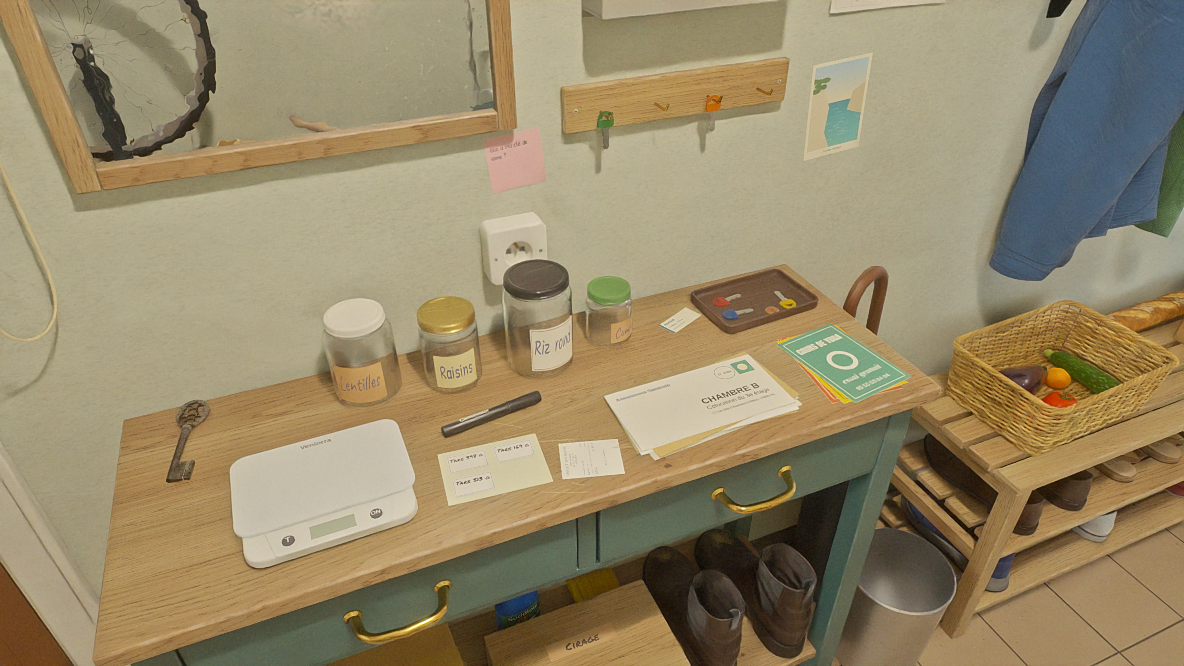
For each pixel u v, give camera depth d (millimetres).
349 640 842
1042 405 1322
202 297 931
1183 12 1107
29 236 821
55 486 990
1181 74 1138
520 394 993
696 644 1294
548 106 973
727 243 1217
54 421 942
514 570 889
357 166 919
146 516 828
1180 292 1773
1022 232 1380
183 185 854
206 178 859
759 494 1003
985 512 1541
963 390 1487
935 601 1492
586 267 1134
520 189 1021
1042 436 1359
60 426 949
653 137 1058
